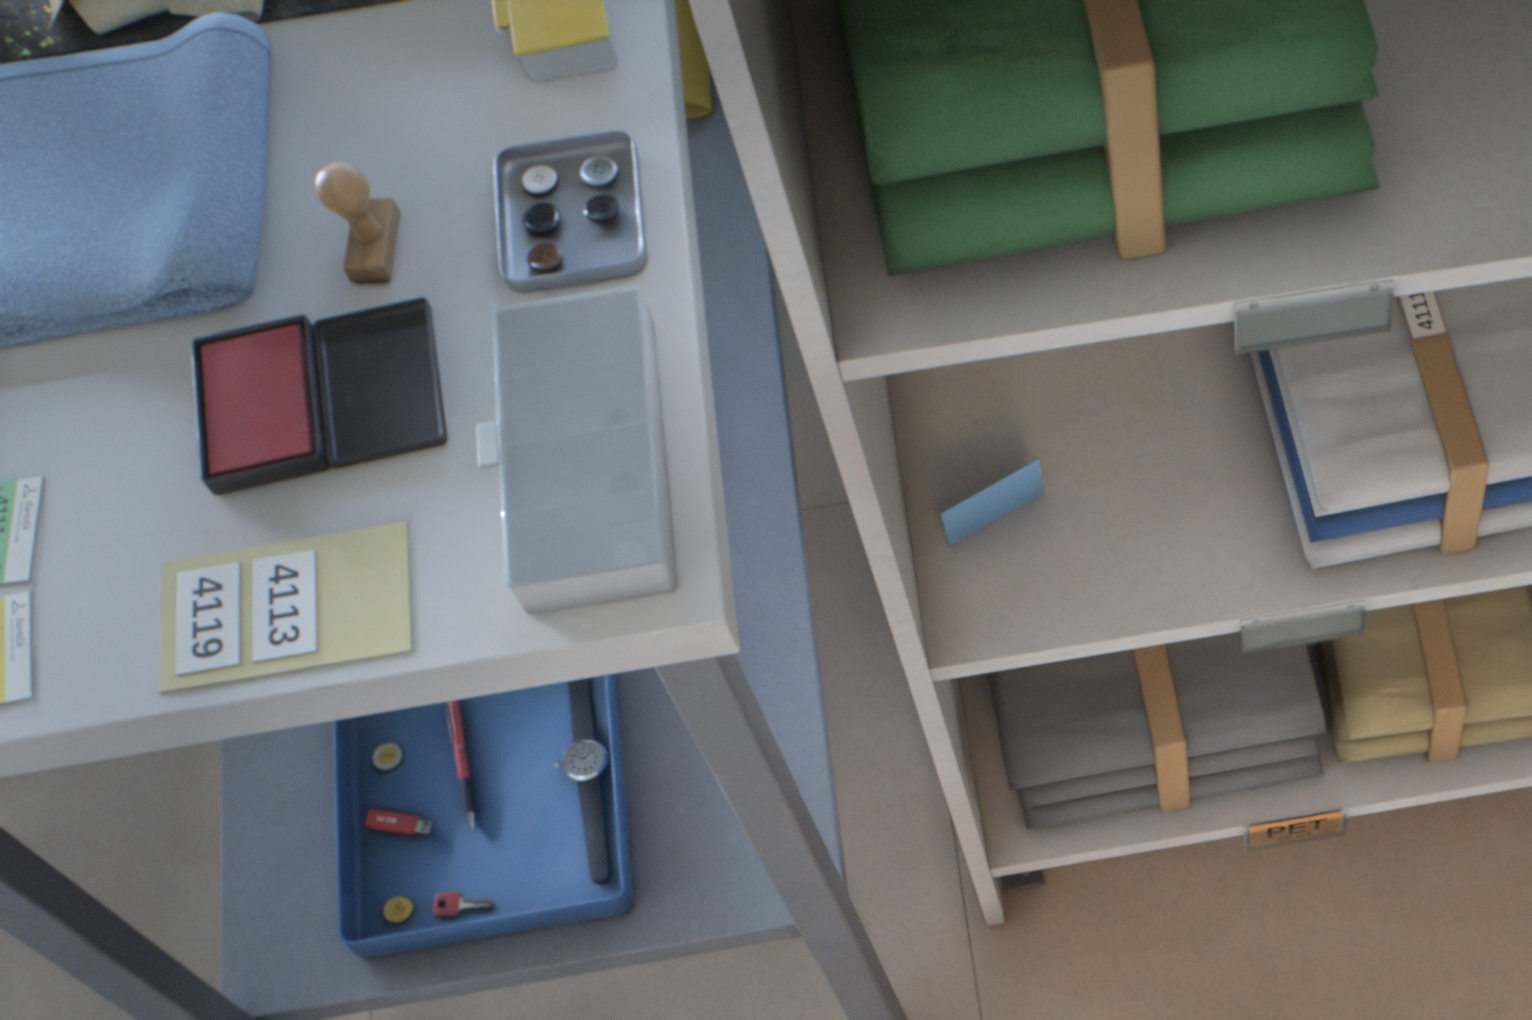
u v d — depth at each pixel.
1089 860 1.917
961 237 1.190
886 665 2.113
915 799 2.057
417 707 1.752
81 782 2.066
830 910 1.576
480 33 1.311
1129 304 1.225
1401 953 1.997
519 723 1.746
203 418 1.191
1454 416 1.501
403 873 1.695
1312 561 1.560
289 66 1.302
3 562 1.165
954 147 1.125
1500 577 1.581
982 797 1.922
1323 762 1.935
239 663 1.140
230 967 1.668
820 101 1.284
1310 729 1.824
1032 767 1.797
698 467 1.188
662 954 1.687
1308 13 1.123
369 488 1.184
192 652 1.142
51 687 1.136
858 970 1.693
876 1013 1.788
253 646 1.143
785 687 1.762
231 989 1.661
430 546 1.169
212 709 1.133
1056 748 1.799
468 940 1.672
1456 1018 1.972
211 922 2.009
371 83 1.296
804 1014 1.974
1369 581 1.579
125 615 1.153
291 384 1.194
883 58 1.105
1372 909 2.014
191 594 1.156
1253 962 1.993
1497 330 1.535
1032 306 1.225
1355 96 1.160
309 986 1.662
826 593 2.145
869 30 1.113
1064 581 1.579
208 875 2.028
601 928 1.681
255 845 1.708
